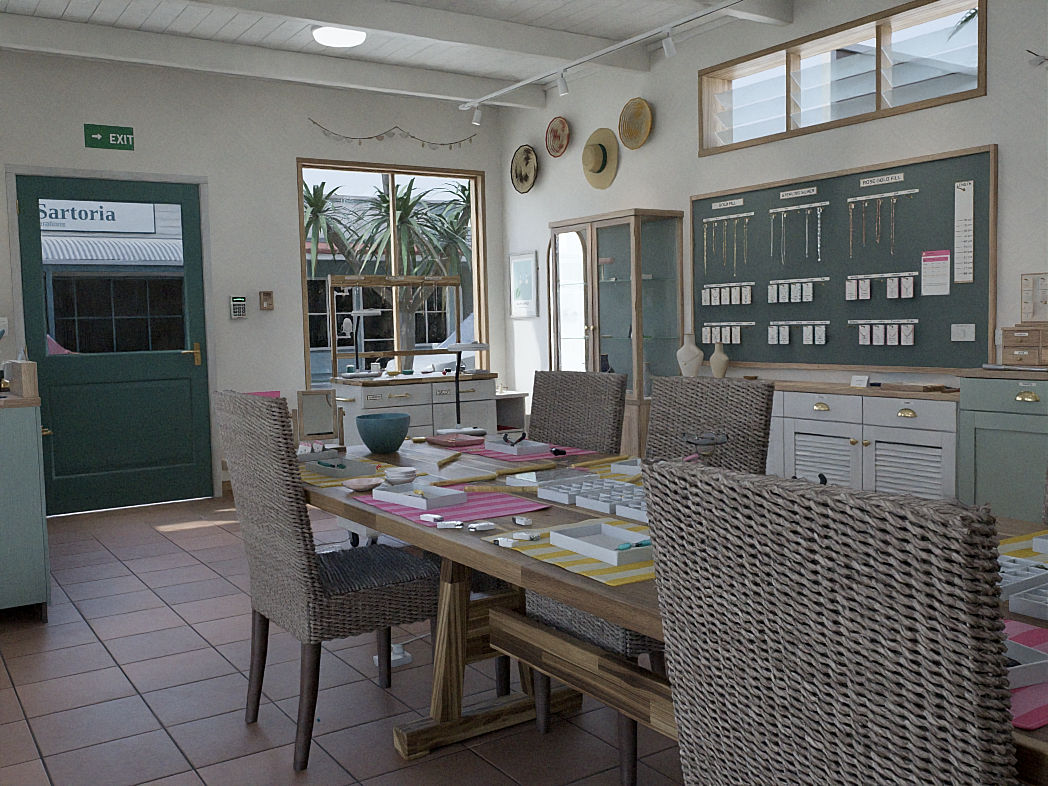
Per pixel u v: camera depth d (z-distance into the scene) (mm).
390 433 3198
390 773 2568
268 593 2801
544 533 1958
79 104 6220
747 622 1131
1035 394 3931
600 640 2476
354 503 2353
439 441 3413
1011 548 1747
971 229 4566
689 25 5958
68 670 3408
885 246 4965
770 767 1148
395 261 7546
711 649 1197
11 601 3887
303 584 2567
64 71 6164
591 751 2668
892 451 4676
